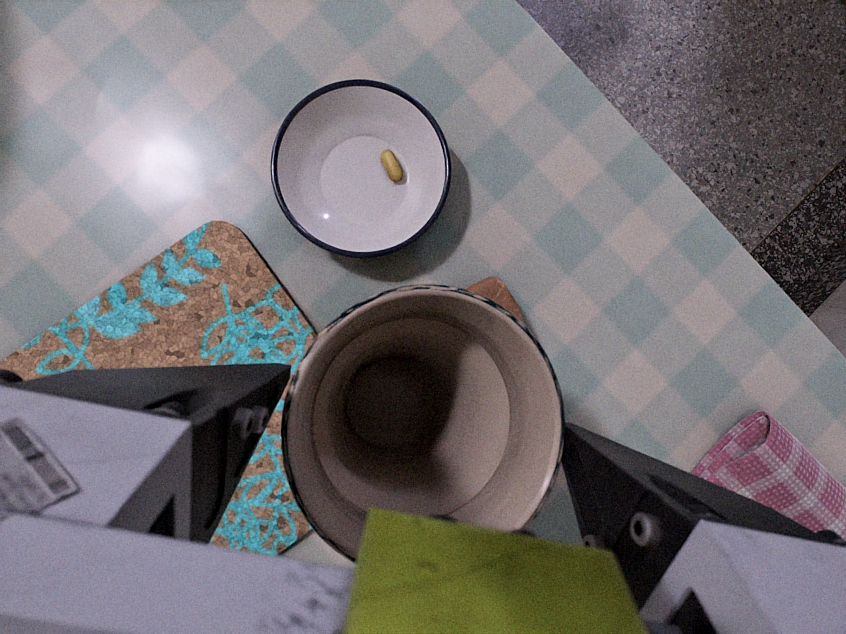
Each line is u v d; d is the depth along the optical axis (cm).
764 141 104.3
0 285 21.8
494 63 23.6
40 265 21.9
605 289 23.8
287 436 11.2
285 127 20.5
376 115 21.9
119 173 22.2
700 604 7.3
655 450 23.8
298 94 22.9
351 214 22.3
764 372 24.3
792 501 22.6
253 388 10.0
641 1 102.9
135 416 6.7
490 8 23.6
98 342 21.6
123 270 22.2
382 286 23.0
